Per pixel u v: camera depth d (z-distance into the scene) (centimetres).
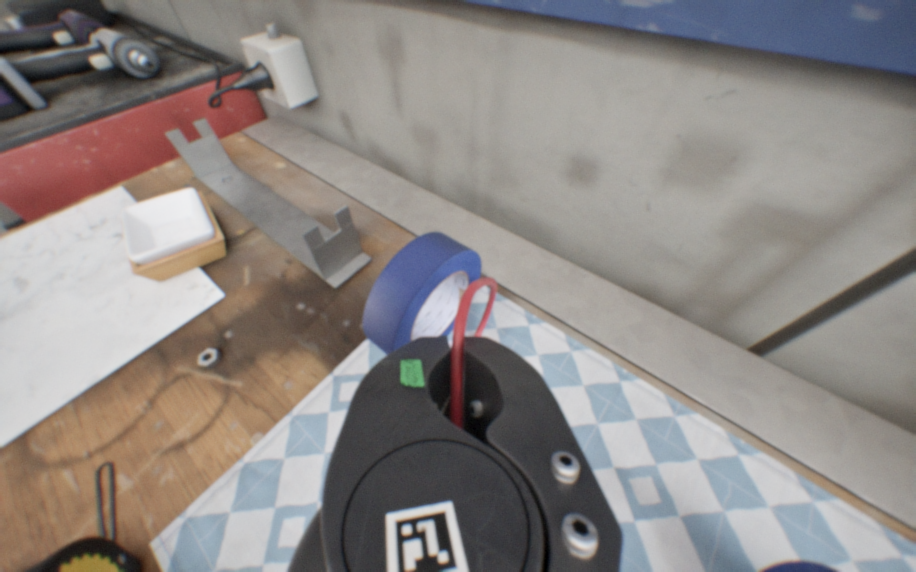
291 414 29.5
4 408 30.4
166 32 77.0
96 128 52.0
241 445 28.1
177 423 29.4
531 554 5.7
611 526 6.2
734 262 27.9
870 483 25.1
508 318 35.1
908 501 24.3
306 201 49.1
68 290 39.1
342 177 52.8
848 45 16.2
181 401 30.7
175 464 27.3
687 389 30.0
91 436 28.9
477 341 15.0
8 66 49.3
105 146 53.9
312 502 25.3
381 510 6.5
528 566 5.5
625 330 33.9
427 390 10.2
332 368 32.2
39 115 52.8
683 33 19.7
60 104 55.3
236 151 58.9
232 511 25.0
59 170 51.2
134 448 28.2
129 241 36.9
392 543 5.9
